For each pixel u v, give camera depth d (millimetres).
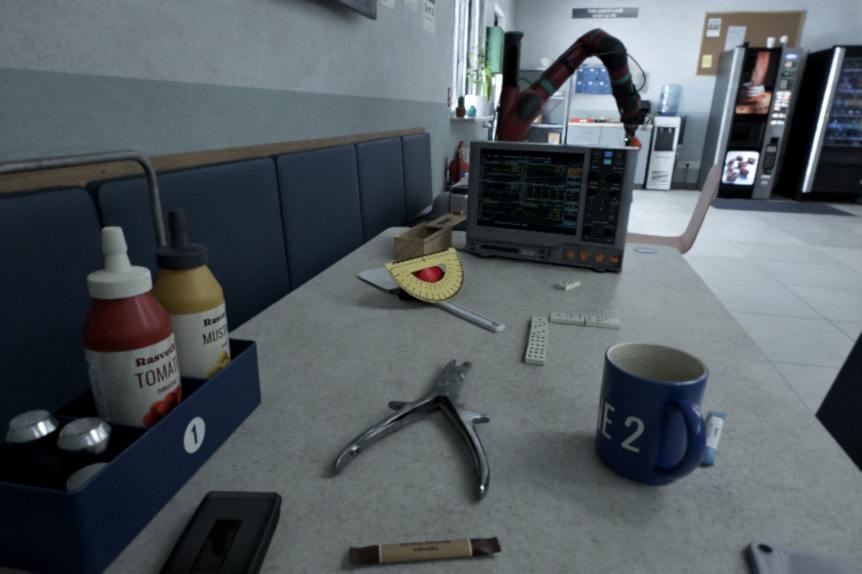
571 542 390
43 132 887
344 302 861
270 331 744
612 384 449
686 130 7775
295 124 1721
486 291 928
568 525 406
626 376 433
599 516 416
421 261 868
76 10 925
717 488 450
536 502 429
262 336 727
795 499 439
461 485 447
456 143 4400
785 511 425
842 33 7018
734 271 3804
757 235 4973
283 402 566
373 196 2321
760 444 511
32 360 833
